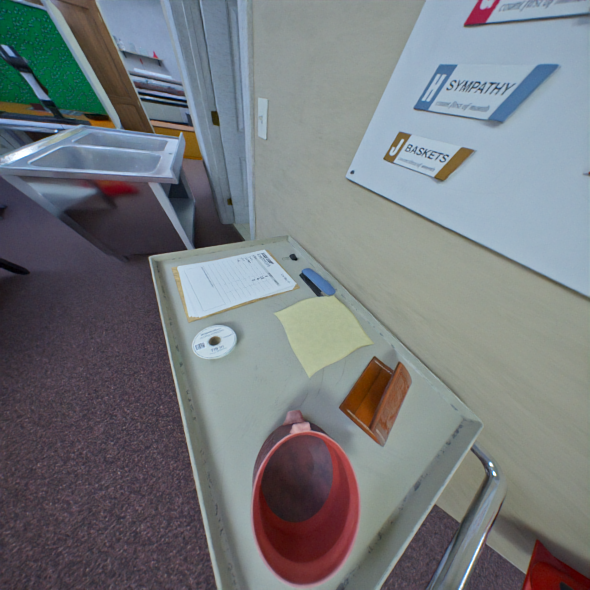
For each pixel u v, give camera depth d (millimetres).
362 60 285
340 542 185
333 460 259
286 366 358
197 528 617
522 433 313
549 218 193
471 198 237
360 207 401
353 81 308
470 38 188
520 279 238
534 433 297
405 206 311
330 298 490
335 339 414
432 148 247
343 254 516
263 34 431
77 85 1852
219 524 216
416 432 314
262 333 399
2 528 562
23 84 1725
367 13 257
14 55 1227
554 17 150
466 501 508
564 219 185
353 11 269
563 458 278
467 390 366
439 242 299
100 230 1071
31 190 805
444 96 218
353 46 287
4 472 635
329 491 239
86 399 804
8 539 551
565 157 171
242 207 1860
